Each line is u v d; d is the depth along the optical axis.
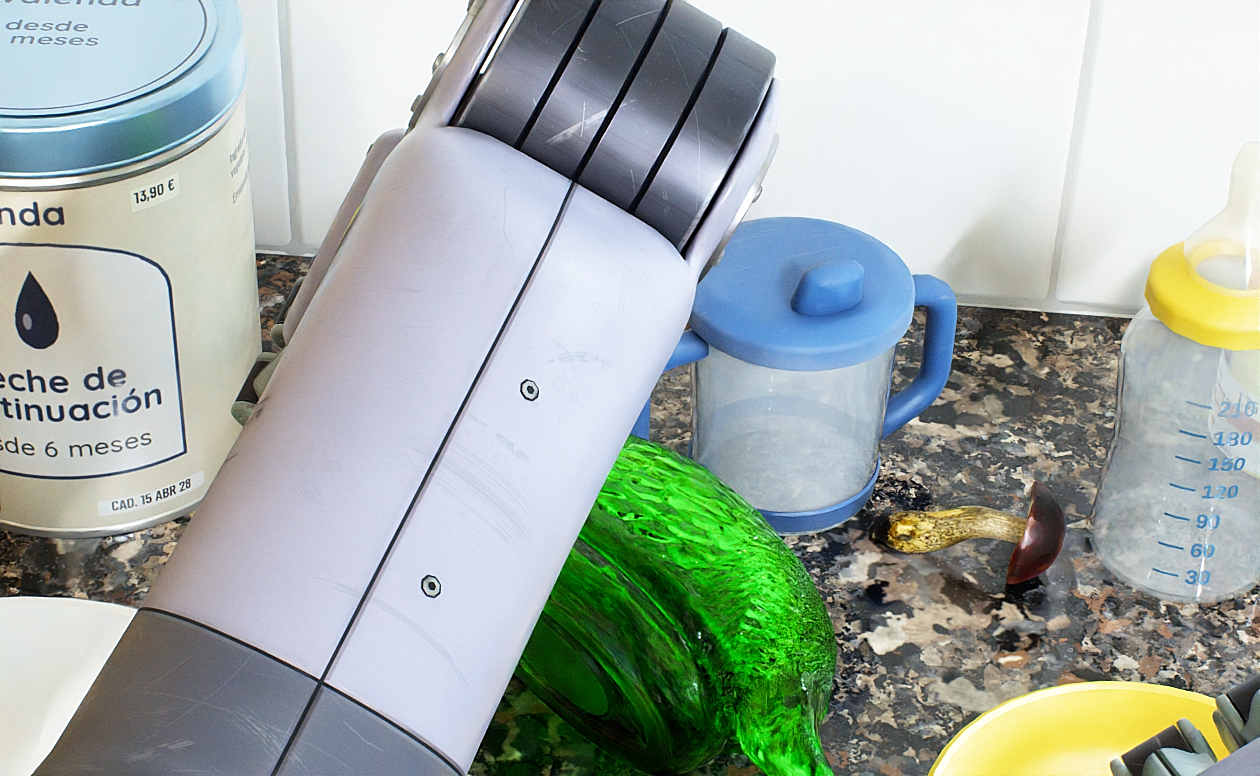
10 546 0.907
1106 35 0.967
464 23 0.553
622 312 0.519
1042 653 0.880
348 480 0.476
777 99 0.562
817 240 0.906
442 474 0.482
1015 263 1.030
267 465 0.484
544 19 0.542
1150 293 0.857
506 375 0.497
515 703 0.853
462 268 0.506
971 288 1.039
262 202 1.043
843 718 0.853
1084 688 0.794
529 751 0.836
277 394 0.501
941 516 0.907
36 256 0.841
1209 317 0.839
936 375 0.945
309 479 0.477
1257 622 0.896
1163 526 0.935
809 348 0.865
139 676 0.456
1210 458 0.938
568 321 0.509
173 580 0.474
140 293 0.861
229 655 0.453
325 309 0.512
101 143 0.821
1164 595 0.905
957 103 0.989
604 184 0.544
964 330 1.026
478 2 0.555
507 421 0.493
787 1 0.970
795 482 0.908
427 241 0.511
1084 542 0.926
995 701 0.861
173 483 0.913
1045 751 0.799
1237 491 0.872
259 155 1.030
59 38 0.856
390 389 0.489
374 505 0.474
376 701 0.457
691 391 0.917
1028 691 0.865
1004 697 0.863
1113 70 0.975
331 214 1.044
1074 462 0.962
